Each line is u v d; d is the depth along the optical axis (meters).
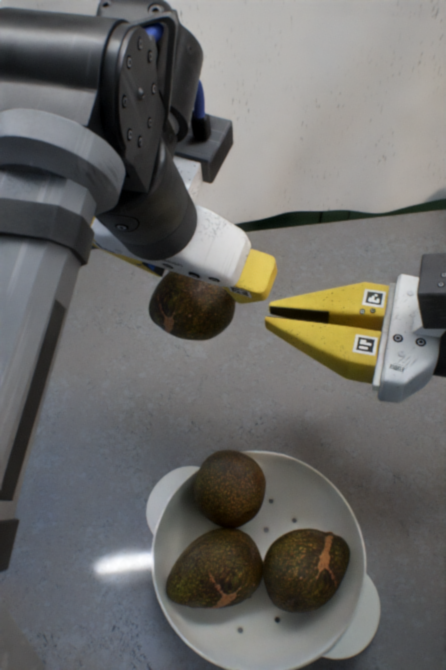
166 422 0.697
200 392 0.720
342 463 0.666
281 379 0.730
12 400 0.190
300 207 0.898
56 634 0.567
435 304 0.409
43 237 0.203
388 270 0.833
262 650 0.548
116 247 0.406
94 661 0.553
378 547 0.612
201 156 0.381
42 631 0.568
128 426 0.694
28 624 0.572
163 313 0.511
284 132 0.774
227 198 0.841
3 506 0.192
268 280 0.411
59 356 0.752
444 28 0.667
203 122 0.373
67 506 0.639
